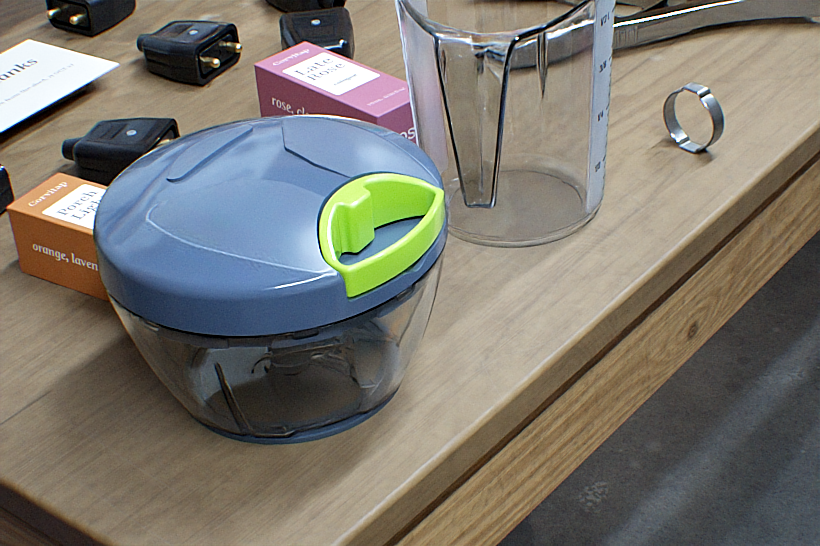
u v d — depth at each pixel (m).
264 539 0.531
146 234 0.537
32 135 0.800
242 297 0.514
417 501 0.559
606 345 0.642
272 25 0.896
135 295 0.532
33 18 0.932
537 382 0.604
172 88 0.835
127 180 0.572
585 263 0.663
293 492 0.551
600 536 1.794
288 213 0.532
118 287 0.539
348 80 0.750
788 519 1.795
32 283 0.679
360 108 0.724
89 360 0.627
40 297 0.669
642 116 0.772
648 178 0.721
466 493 0.606
